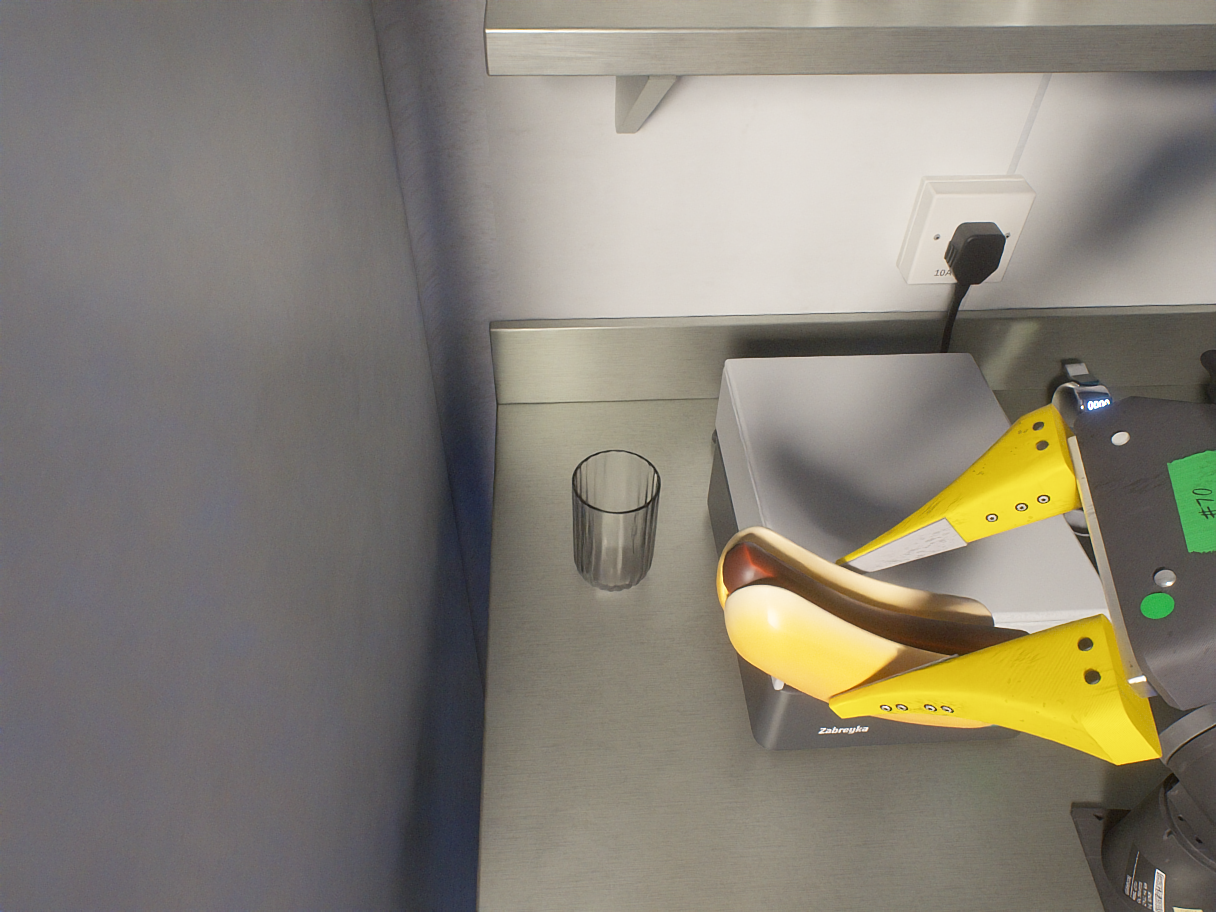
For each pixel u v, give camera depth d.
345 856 0.419
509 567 0.704
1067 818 0.571
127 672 0.215
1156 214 0.766
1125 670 0.262
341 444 0.435
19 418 0.176
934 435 0.595
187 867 0.246
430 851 0.675
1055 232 0.772
